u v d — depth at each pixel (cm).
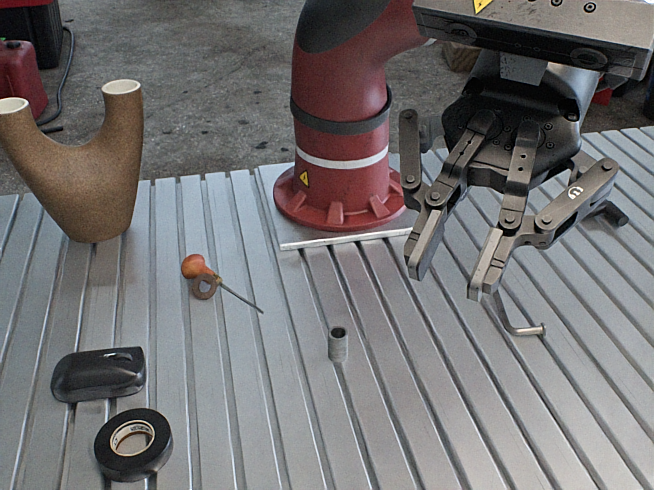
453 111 39.0
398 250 87.7
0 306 78.5
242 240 90.4
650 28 30.2
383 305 80.3
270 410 66.9
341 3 69.3
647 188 101.1
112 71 334.1
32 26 322.3
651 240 89.7
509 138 37.3
